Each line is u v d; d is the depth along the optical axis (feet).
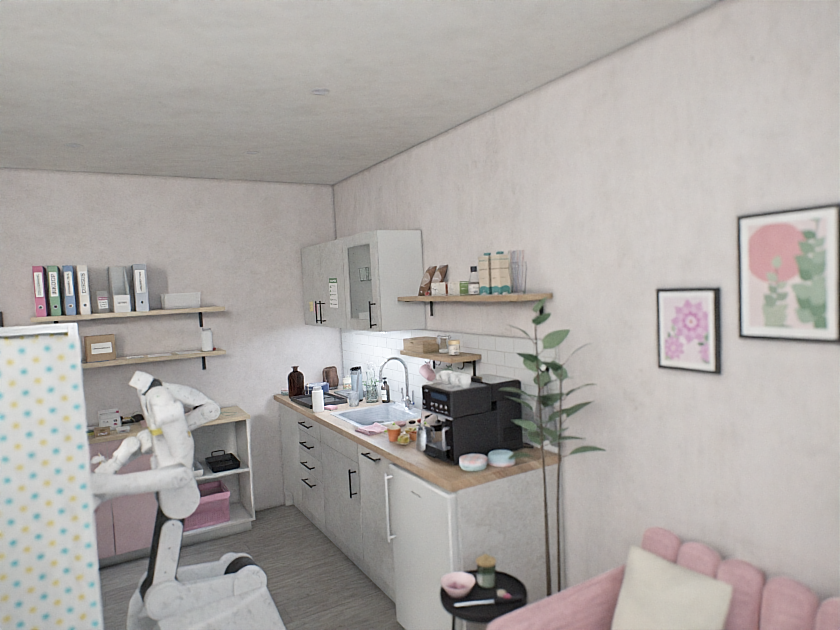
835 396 5.431
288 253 15.082
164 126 9.585
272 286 14.886
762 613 5.538
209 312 14.102
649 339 7.186
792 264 5.614
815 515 5.657
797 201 5.597
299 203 15.201
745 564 5.834
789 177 5.644
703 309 6.457
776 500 5.974
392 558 9.682
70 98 8.055
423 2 5.801
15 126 9.202
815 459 5.621
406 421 11.251
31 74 7.148
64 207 12.499
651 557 6.330
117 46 6.474
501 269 8.940
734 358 6.256
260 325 14.752
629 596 6.138
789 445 5.823
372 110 9.257
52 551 5.503
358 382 12.948
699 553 6.197
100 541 11.852
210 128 9.826
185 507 8.006
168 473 7.360
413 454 9.029
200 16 5.871
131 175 13.151
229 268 14.320
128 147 10.802
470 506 7.835
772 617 5.393
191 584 8.076
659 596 5.860
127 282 12.557
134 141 10.410
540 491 8.487
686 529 6.922
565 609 6.412
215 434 14.212
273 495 15.038
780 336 5.761
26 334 8.889
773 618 5.383
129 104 8.420
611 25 6.541
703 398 6.607
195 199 13.871
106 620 10.082
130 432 12.138
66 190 12.510
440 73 7.776
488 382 9.592
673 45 6.619
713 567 6.093
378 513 10.044
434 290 10.586
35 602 5.438
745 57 5.928
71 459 5.560
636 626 5.916
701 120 6.390
